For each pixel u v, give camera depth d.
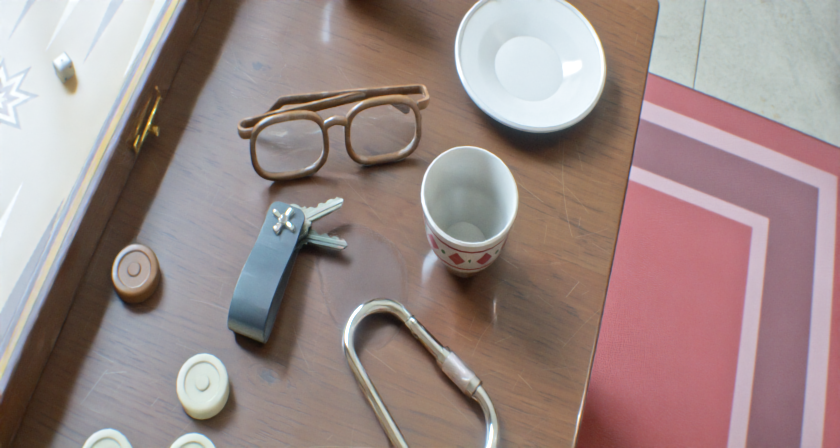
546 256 0.633
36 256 0.604
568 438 0.572
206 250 0.623
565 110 0.677
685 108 1.281
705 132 1.263
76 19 0.705
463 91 0.697
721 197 1.212
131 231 0.627
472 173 0.619
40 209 0.621
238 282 0.589
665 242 1.175
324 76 0.698
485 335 0.603
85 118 0.659
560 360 0.597
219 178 0.650
